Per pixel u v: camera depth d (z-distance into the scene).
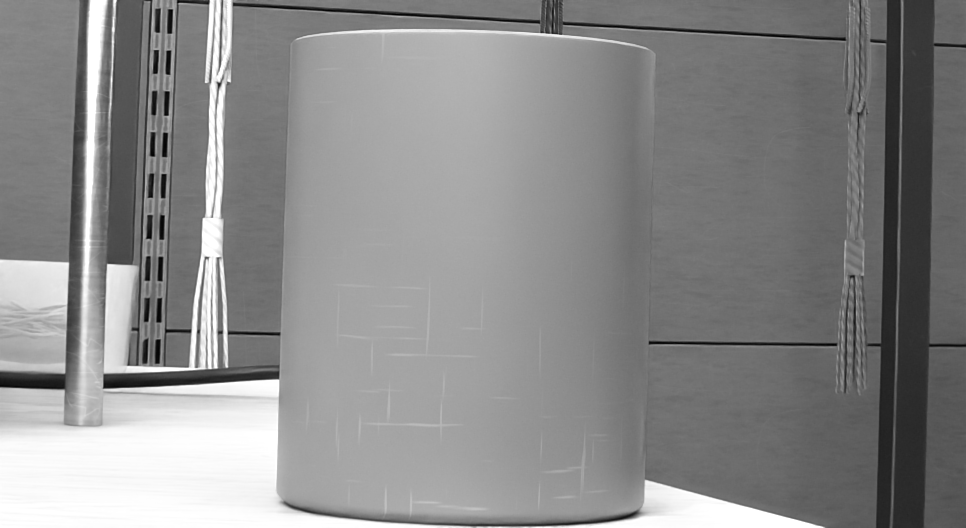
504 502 0.476
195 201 2.879
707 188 3.058
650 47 3.057
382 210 0.485
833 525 3.059
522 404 0.479
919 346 2.724
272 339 2.887
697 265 3.044
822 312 3.084
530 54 0.487
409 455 0.477
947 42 3.173
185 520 0.467
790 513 3.044
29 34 2.845
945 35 3.173
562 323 0.485
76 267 0.728
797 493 3.050
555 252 0.485
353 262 0.487
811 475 3.057
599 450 0.488
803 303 3.078
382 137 0.487
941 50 3.168
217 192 2.469
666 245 3.035
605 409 0.490
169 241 2.865
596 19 3.042
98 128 0.733
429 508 0.475
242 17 2.918
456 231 0.481
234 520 0.471
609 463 0.491
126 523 0.456
